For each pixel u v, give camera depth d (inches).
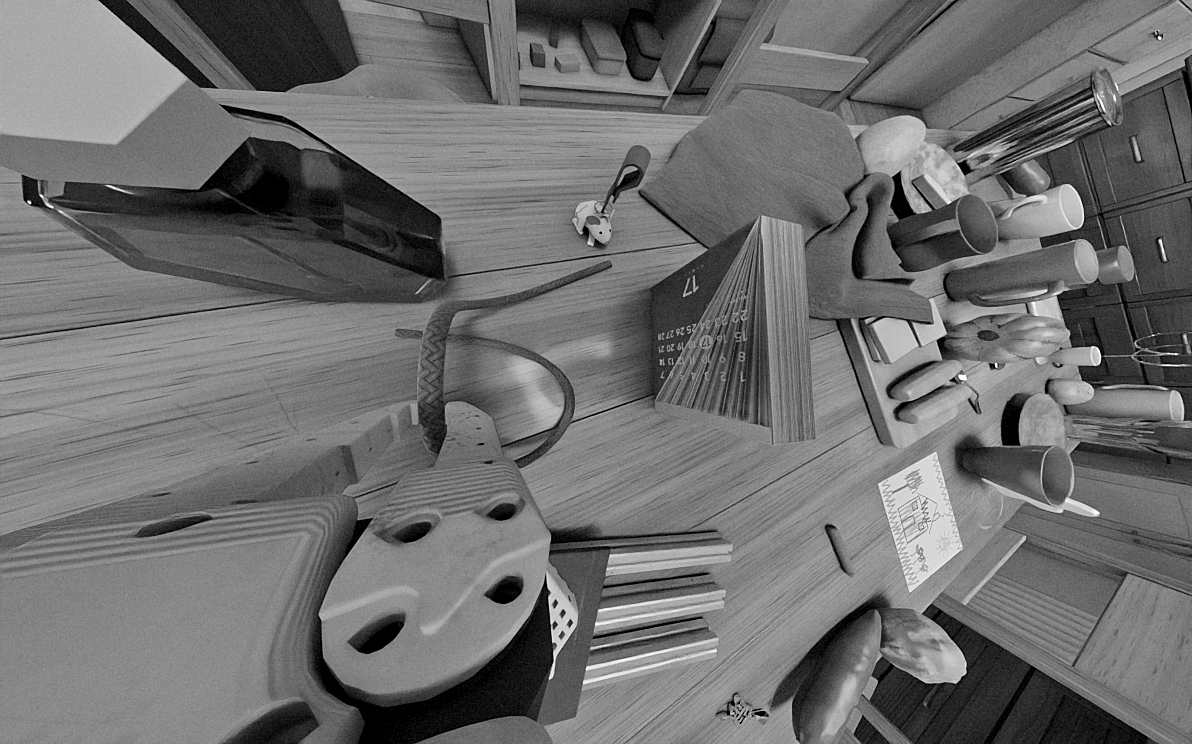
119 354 5.30
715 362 6.15
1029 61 59.08
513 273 7.83
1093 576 51.93
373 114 6.93
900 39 17.78
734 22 37.39
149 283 5.49
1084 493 47.43
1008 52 60.57
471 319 7.40
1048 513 52.30
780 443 4.80
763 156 11.15
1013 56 60.29
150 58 2.21
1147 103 30.38
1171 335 34.79
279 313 6.11
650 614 7.74
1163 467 42.42
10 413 4.84
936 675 9.73
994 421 16.67
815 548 11.10
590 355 8.44
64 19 2.08
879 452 12.83
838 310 11.72
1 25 1.98
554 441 7.29
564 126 8.61
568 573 6.81
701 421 6.63
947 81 64.79
